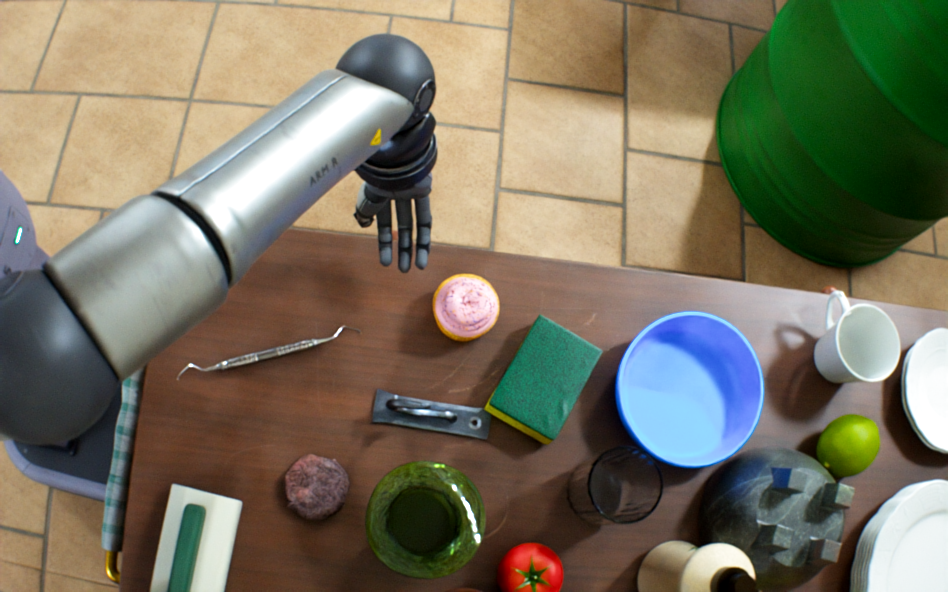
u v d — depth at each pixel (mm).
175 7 1773
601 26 1886
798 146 1520
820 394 811
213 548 673
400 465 743
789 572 686
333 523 721
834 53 1308
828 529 695
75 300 359
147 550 691
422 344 777
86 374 359
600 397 783
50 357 344
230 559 694
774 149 1597
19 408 341
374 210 668
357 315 778
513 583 684
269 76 1747
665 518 757
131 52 1727
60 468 1229
